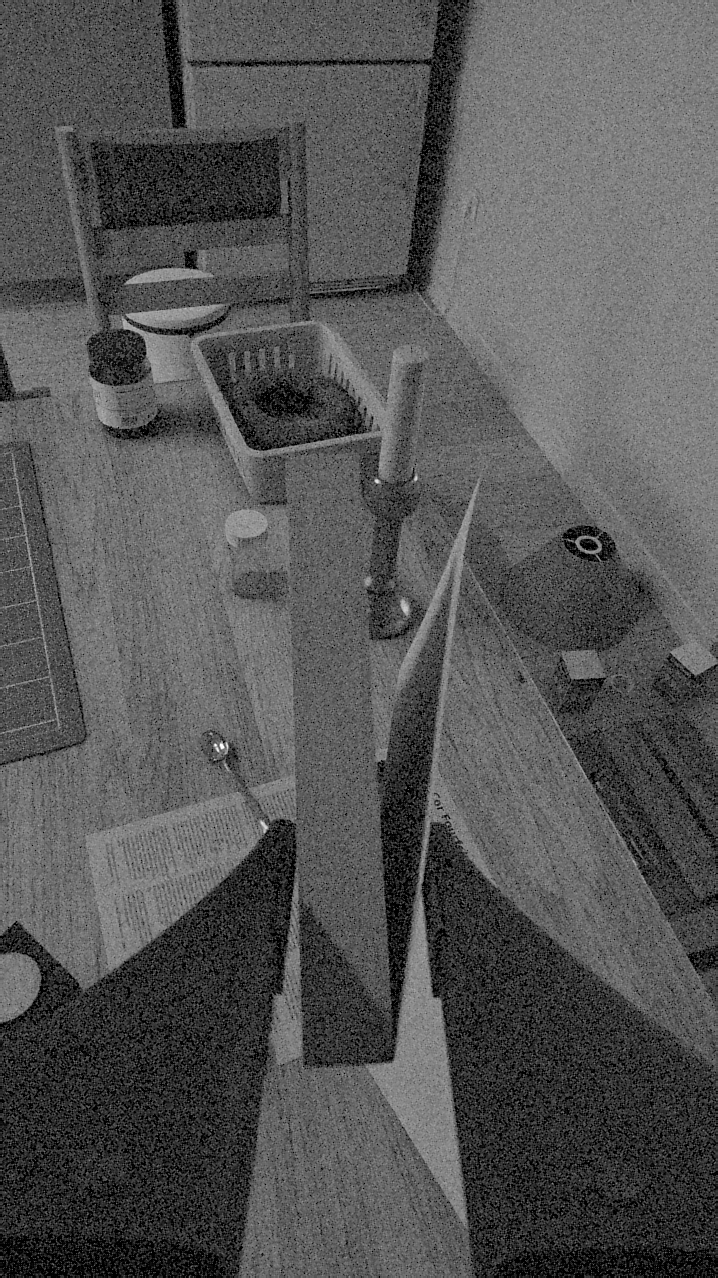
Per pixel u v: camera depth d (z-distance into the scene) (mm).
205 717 719
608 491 2025
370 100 2300
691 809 1521
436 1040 555
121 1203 78
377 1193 496
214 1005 103
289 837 144
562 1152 84
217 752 694
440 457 2232
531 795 689
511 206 2221
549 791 693
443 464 2212
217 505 908
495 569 1950
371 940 129
